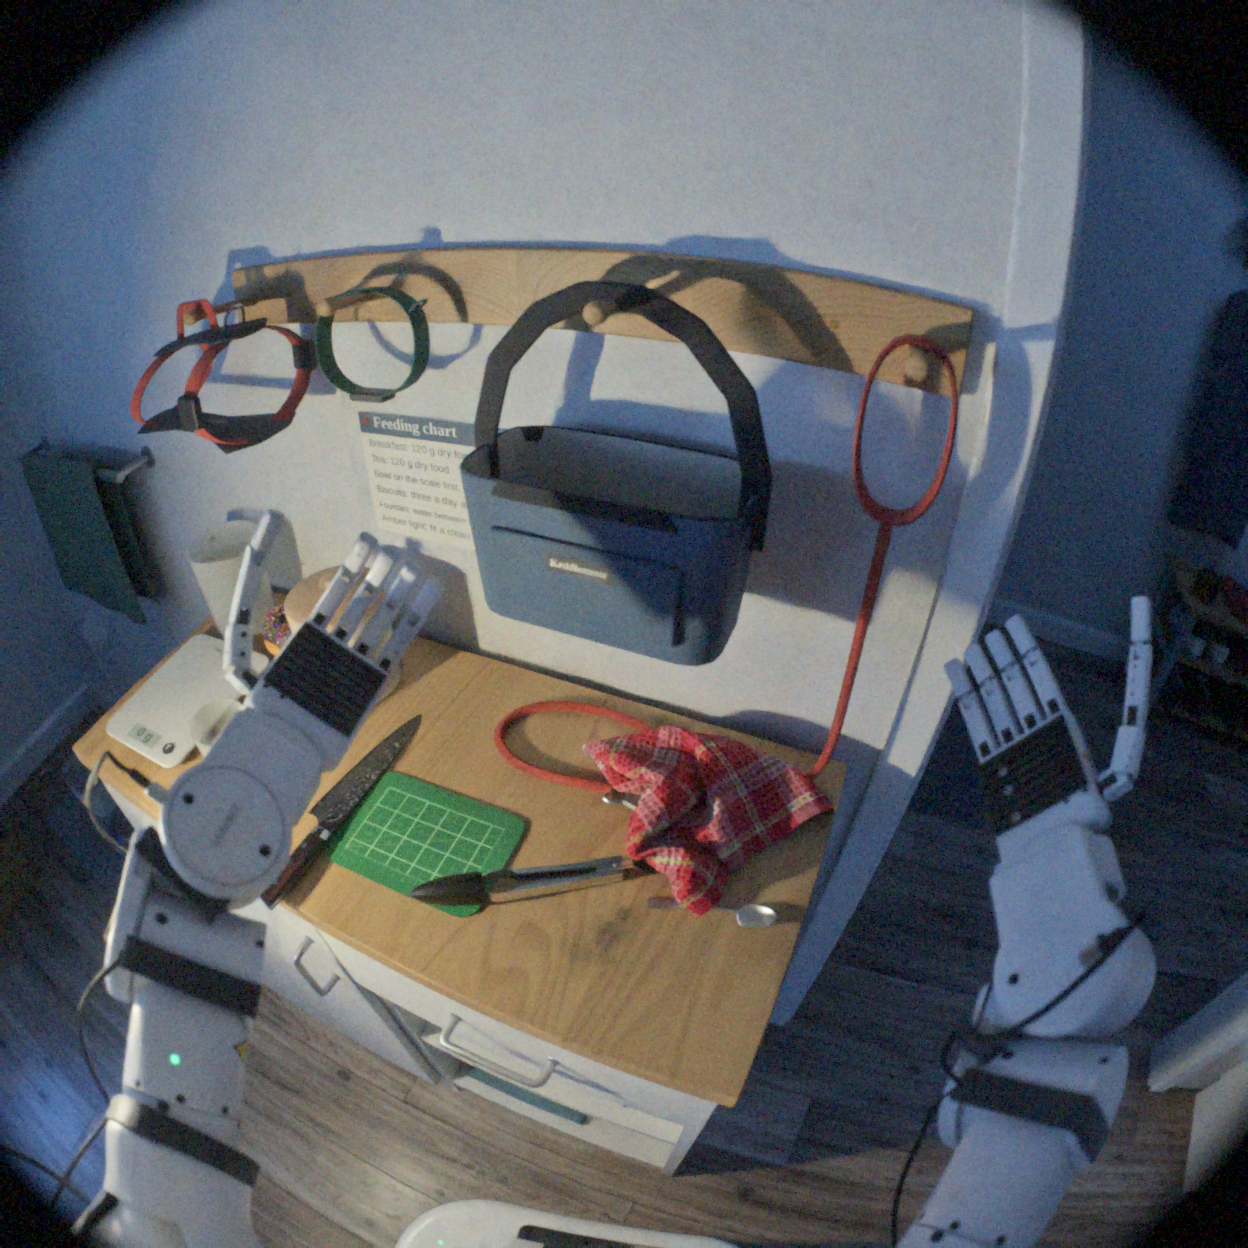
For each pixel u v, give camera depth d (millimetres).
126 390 939
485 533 621
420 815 727
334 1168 1012
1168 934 1319
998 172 387
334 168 586
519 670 905
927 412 542
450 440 758
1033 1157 241
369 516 884
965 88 351
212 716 807
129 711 807
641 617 599
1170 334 1442
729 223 508
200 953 327
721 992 583
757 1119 1132
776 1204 987
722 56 408
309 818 720
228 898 346
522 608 648
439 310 642
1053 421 1805
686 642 611
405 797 745
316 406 804
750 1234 941
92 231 748
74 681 1848
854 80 385
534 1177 1042
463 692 874
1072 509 1937
